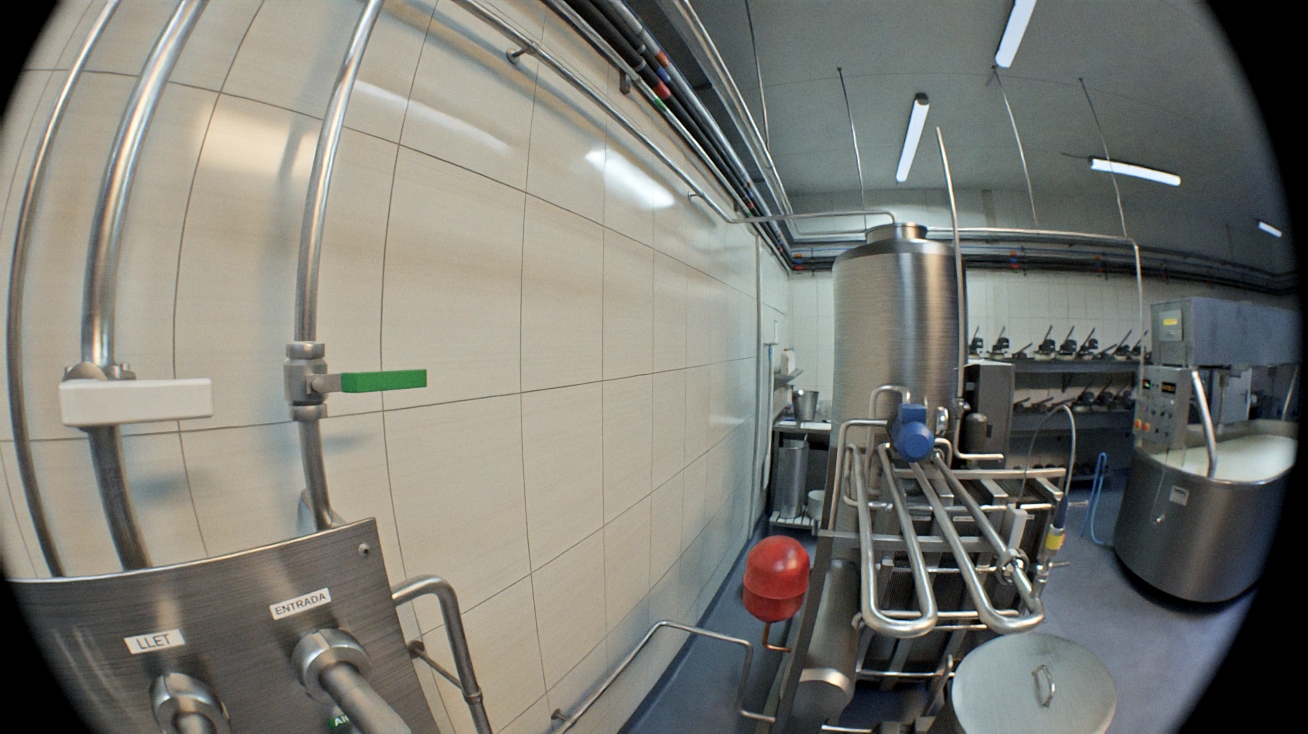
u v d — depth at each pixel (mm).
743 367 2367
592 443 968
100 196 102
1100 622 792
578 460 916
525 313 763
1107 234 2370
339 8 347
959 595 826
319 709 200
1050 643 396
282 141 337
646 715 1246
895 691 1128
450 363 608
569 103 856
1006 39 1118
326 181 315
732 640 1098
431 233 567
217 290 291
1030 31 1007
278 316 364
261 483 331
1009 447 3141
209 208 269
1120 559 1130
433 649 516
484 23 598
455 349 617
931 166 3051
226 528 277
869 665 940
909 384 1256
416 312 550
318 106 370
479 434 659
